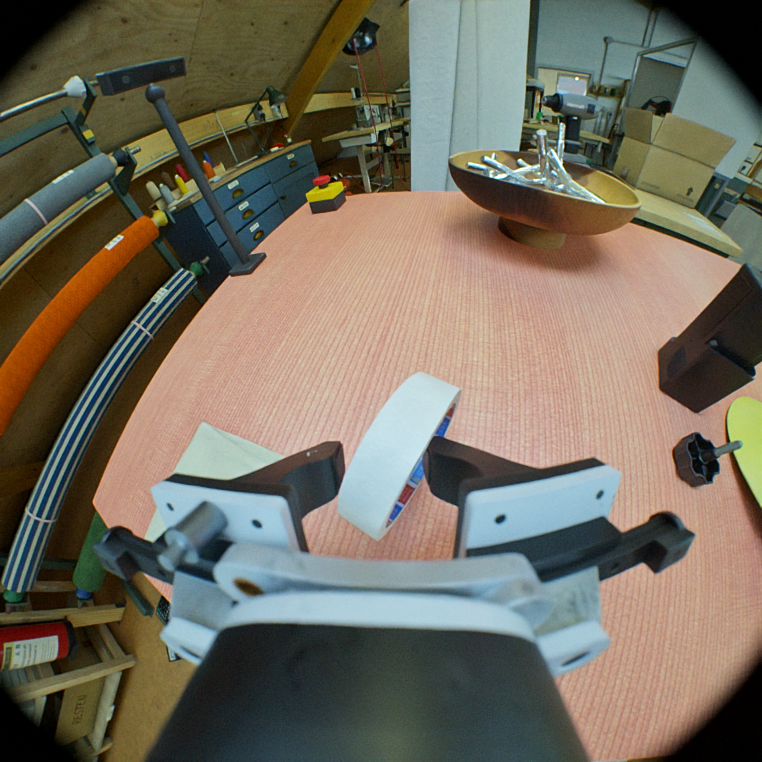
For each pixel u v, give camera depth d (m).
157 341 1.731
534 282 0.266
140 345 0.694
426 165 1.049
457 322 0.251
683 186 0.317
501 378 0.208
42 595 0.612
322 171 4.006
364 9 0.649
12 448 0.788
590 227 0.194
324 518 0.174
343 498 0.105
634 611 0.082
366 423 0.211
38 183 0.361
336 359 0.253
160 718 0.343
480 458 0.085
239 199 1.018
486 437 0.184
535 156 0.300
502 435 0.182
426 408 0.104
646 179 0.380
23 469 0.804
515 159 0.320
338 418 0.218
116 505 0.203
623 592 0.093
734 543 0.067
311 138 2.688
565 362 0.202
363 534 0.163
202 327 0.345
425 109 0.785
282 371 0.259
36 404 0.982
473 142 0.829
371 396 0.223
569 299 0.243
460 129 0.798
